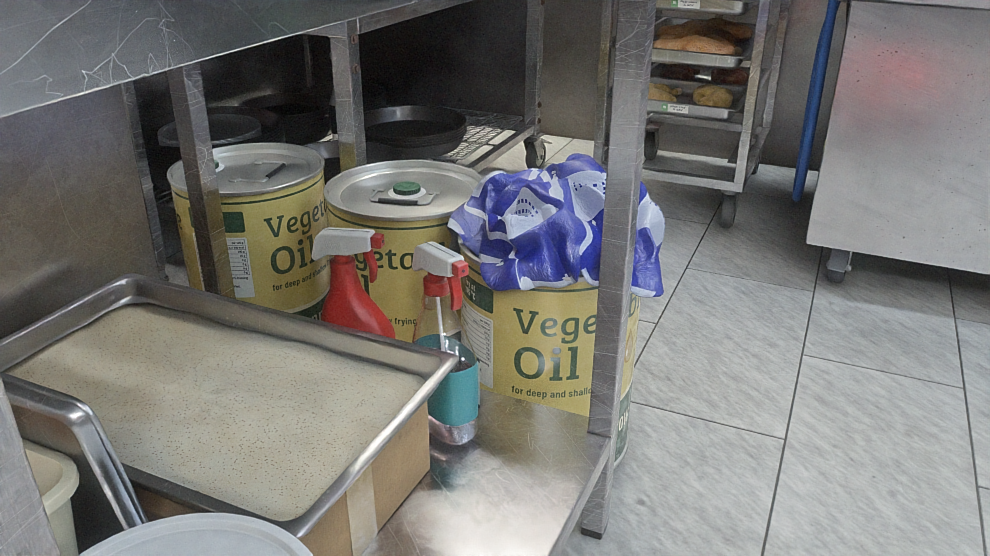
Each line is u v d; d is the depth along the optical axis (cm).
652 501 123.4
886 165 163.5
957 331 169.8
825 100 250.9
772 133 261.9
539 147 253.7
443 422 104.0
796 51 248.5
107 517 71.4
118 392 92.9
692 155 274.9
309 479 79.0
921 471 129.3
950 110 154.4
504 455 103.9
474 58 248.8
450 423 103.6
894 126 159.8
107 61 21.7
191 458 82.5
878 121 160.7
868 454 133.3
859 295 184.0
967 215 160.9
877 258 201.9
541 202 111.8
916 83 154.9
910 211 165.2
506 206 119.7
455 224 123.1
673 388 150.6
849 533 117.1
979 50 148.1
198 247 125.2
